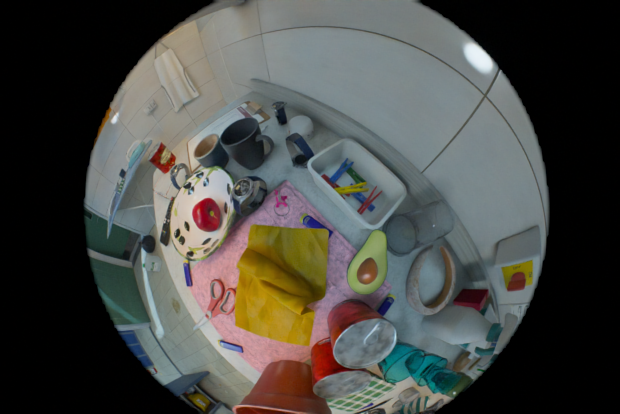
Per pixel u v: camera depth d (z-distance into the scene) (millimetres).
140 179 725
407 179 289
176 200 266
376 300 238
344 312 185
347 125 317
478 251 196
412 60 101
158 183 339
